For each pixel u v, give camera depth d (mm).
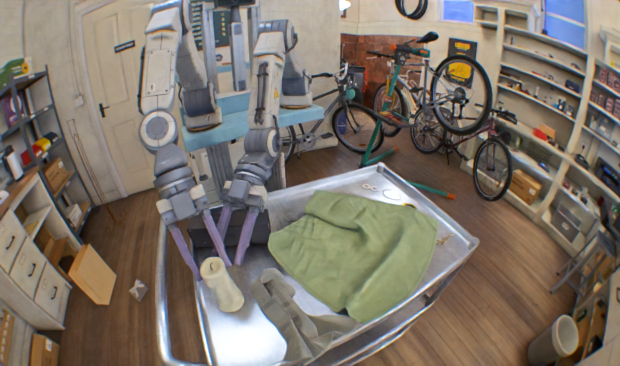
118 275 1185
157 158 286
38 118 1008
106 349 723
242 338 326
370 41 3722
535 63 1291
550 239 1289
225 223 395
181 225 1660
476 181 2001
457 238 501
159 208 292
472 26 1822
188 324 997
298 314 337
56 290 751
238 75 760
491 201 1724
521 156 1604
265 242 508
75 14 750
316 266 459
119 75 1370
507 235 1440
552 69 1107
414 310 645
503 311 912
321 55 2117
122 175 1860
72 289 970
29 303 469
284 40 447
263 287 363
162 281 320
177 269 1306
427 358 816
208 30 642
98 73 1238
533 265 1123
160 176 286
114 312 945
